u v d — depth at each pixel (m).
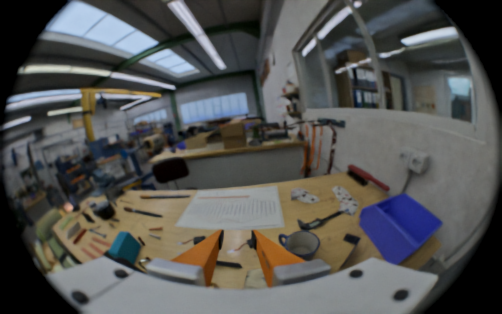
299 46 1.191
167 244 0.357
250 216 0.501
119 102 6.561
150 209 0.567
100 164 2.302
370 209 0.291
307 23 0.746
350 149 0.827
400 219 0.259
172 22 1.740
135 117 8.050
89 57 1.295
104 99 2.609
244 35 3.156
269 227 0.430
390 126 0.447
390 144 0.466
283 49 1.620
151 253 0.303
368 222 0.294
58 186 2.020
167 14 1.377
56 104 1.733
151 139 2.710
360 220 0.336
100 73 2.006
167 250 0.330
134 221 0.461
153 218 0.498
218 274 0.255
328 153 1.172
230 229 0.439
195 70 5.998
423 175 0.276
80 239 0.226
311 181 0.689
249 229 0.432
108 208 0.453
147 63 3.497
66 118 2.835
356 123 0.712
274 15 1.322
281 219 0.461
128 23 1.082
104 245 0.264
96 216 0.432
